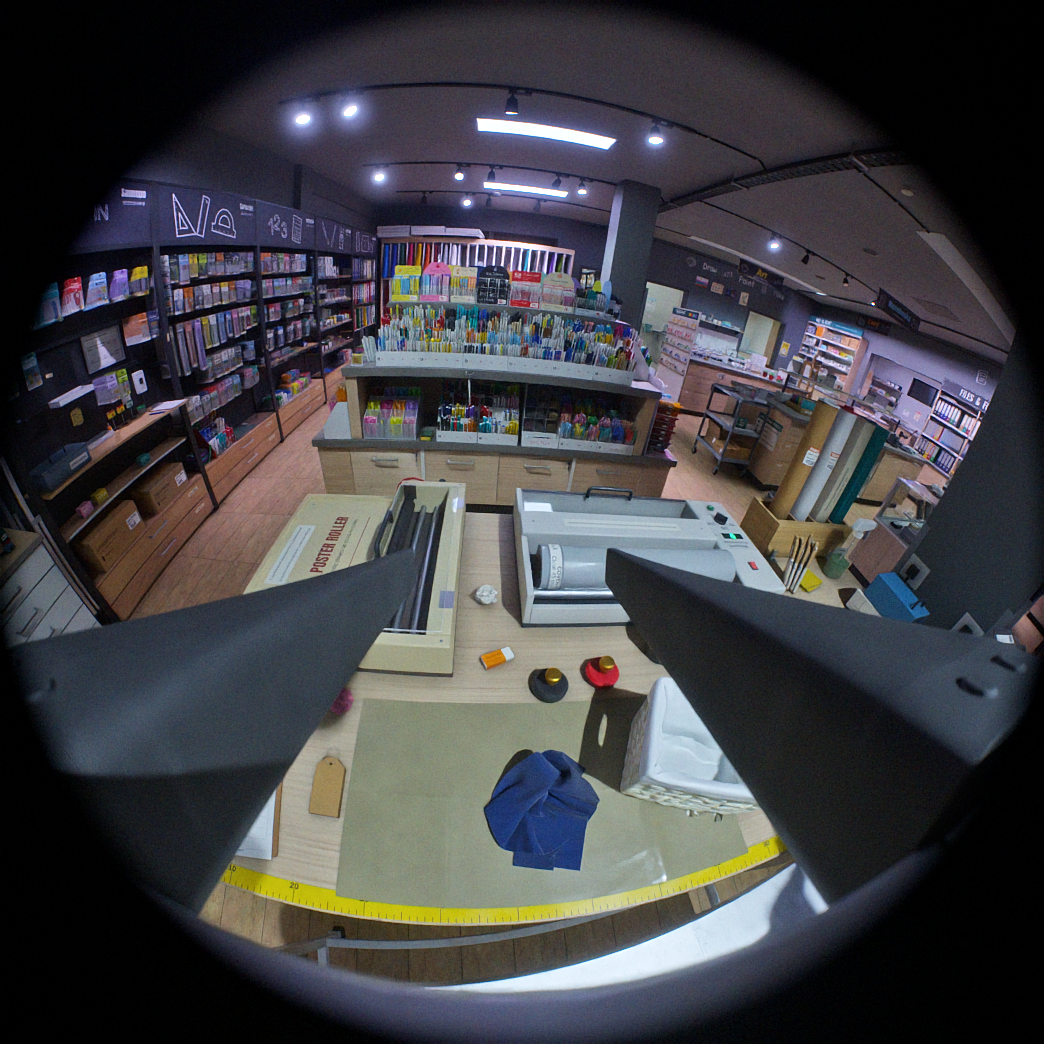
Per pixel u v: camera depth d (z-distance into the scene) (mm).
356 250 4031
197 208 1248
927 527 710
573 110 1618
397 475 2245
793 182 1736
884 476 3447
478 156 2716
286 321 3126
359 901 287
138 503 1517
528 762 459
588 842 394
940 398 3692
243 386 2498
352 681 558
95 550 1085
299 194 2599
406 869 337
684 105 1257
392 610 105
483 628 694
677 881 341
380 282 5924
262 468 2725
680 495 3119
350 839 353
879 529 2156
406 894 309
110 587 1179
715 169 2070
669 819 420
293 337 3188
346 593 74
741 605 57
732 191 2263
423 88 1345
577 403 2256
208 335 1829
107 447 1110
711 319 6644
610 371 1960
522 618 696
